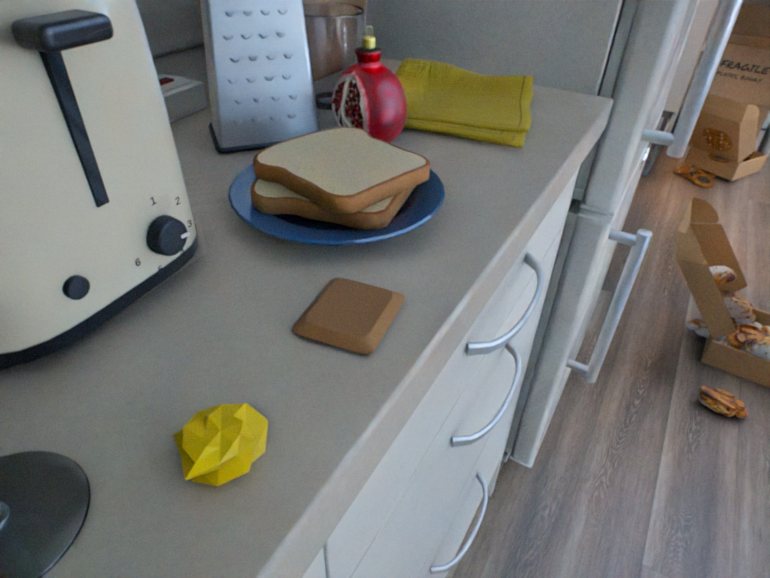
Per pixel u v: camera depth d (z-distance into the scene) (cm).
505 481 125.5
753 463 131.3
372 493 36.1
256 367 28.6
